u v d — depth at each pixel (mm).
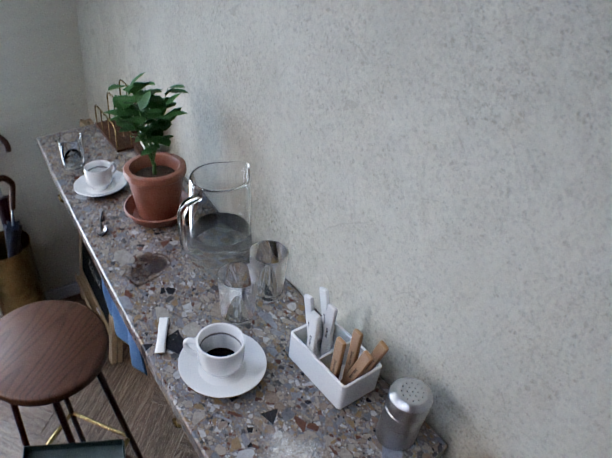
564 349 405
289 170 764
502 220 441
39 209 2088
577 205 363
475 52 411
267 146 802
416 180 532
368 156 593
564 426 418
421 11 450
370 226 628
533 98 373
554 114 359
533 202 403
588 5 300
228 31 801
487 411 515
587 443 395
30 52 1732
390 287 624
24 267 1923
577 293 381
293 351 700
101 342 1143
